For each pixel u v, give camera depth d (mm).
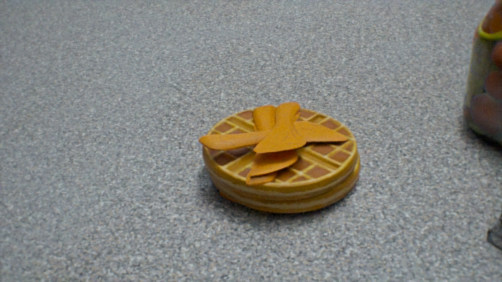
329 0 1126
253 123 733
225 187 662
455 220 634
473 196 663
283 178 634
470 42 955
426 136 758
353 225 638
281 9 1106
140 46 1018
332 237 625
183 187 707
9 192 719
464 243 607
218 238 634
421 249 604
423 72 888
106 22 1108
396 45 963
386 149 742
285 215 657
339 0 1123
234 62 950
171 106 855
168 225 655
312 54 956
